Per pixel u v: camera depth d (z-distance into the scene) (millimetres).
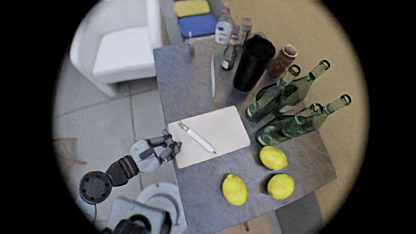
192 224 416
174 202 1076
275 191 405
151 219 642
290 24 561
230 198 394
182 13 1370
